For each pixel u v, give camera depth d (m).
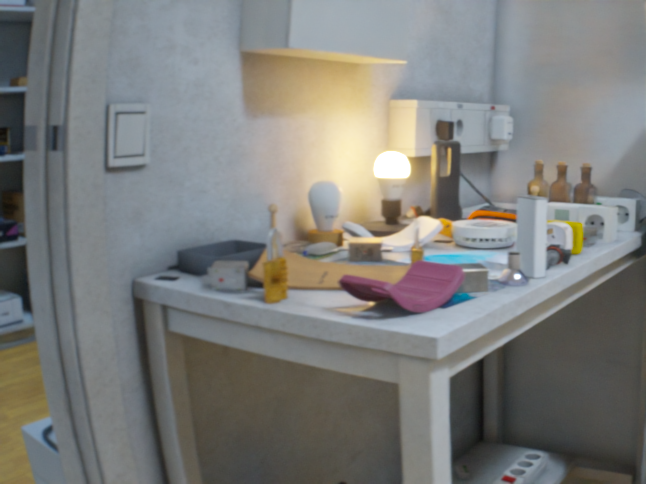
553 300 1.154
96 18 0.791
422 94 1.655
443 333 0.787
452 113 1.662
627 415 1.979
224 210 1.095
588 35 1.920
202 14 1.004
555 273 1.126
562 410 2.028
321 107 1.316
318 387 1.348
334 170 1.370
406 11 1.366
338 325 0.807
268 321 0.836
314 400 1.336
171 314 0.908
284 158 1.229
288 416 1.261
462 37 1.809
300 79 1.251
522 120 1.988
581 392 2.008
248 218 1.150
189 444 0.945
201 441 1.041
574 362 2.006
